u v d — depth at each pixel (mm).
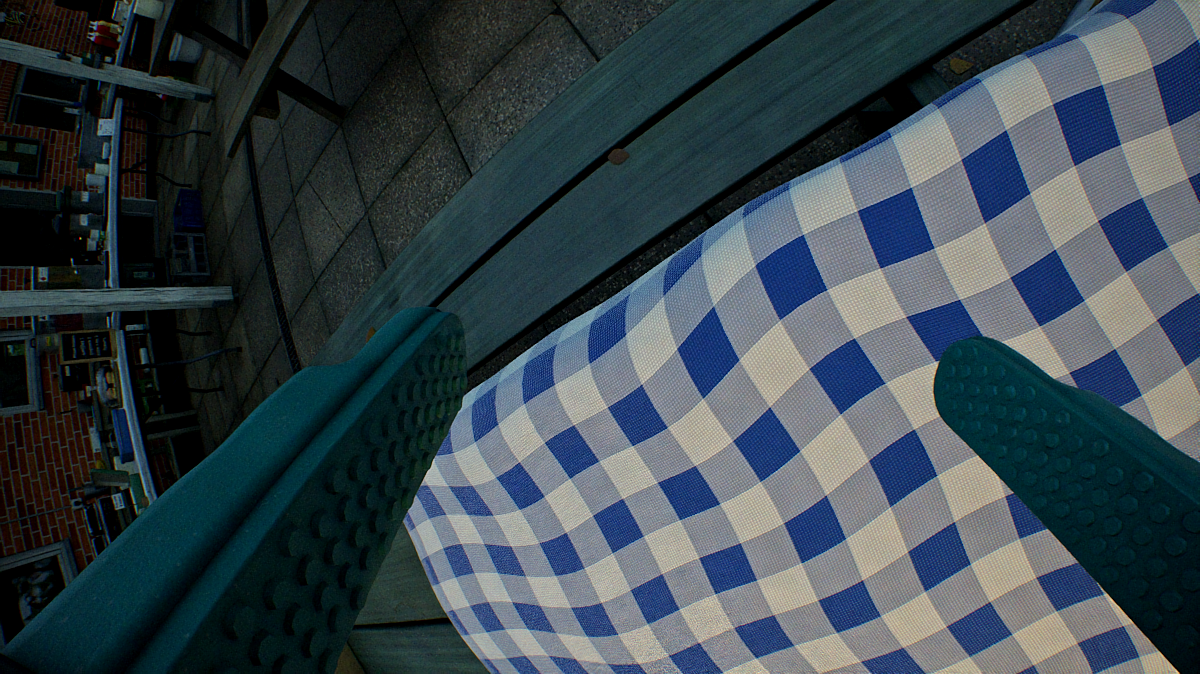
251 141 2089
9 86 2412
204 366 2728
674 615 225
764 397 193
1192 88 93
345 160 1564
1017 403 62
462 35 1243
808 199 181
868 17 394
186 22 992
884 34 390
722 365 198
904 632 168
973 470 156
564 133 581
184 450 3104
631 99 533
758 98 463
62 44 2992
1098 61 110
